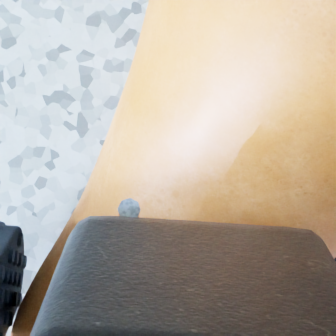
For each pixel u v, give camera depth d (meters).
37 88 0.166
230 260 0.065
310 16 0.102
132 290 0.058
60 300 0.056
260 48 0.105
